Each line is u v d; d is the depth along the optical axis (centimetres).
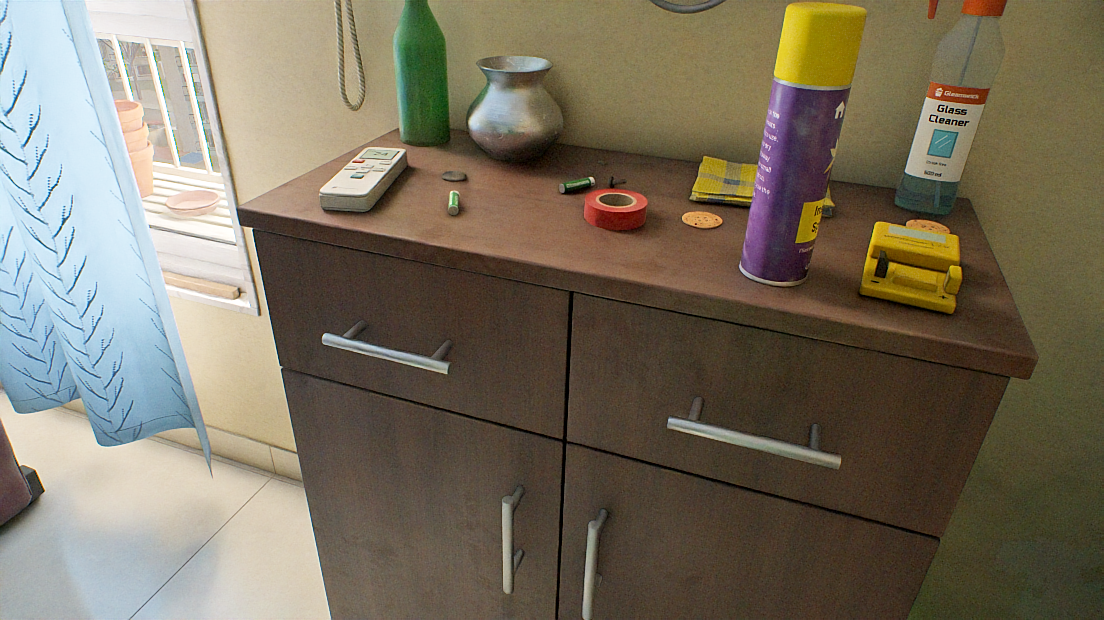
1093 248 77.5
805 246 57.5
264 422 143.7
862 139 80.4
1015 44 71.4
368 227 67.3
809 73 50.6
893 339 53.7
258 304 127.7
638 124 88.5
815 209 56.0
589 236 66.8
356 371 76.7
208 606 121.6
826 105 51.5
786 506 65.3
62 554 130.2
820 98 51.2
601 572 78.3
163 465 151.0
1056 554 96.2
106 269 120.4
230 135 111.9
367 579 95.0
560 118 83.8
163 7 108.7
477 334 68.4
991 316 55.5
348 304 72.5
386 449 81.1
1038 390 86.8
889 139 79.5
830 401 58.7
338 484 87.4
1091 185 74.8
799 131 52.7
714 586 73.3
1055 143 74.2
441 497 81.7
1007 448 91.7
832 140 53.3
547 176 81.0
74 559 129.3
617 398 66.2
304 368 79.5
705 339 60.0
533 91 81.4
